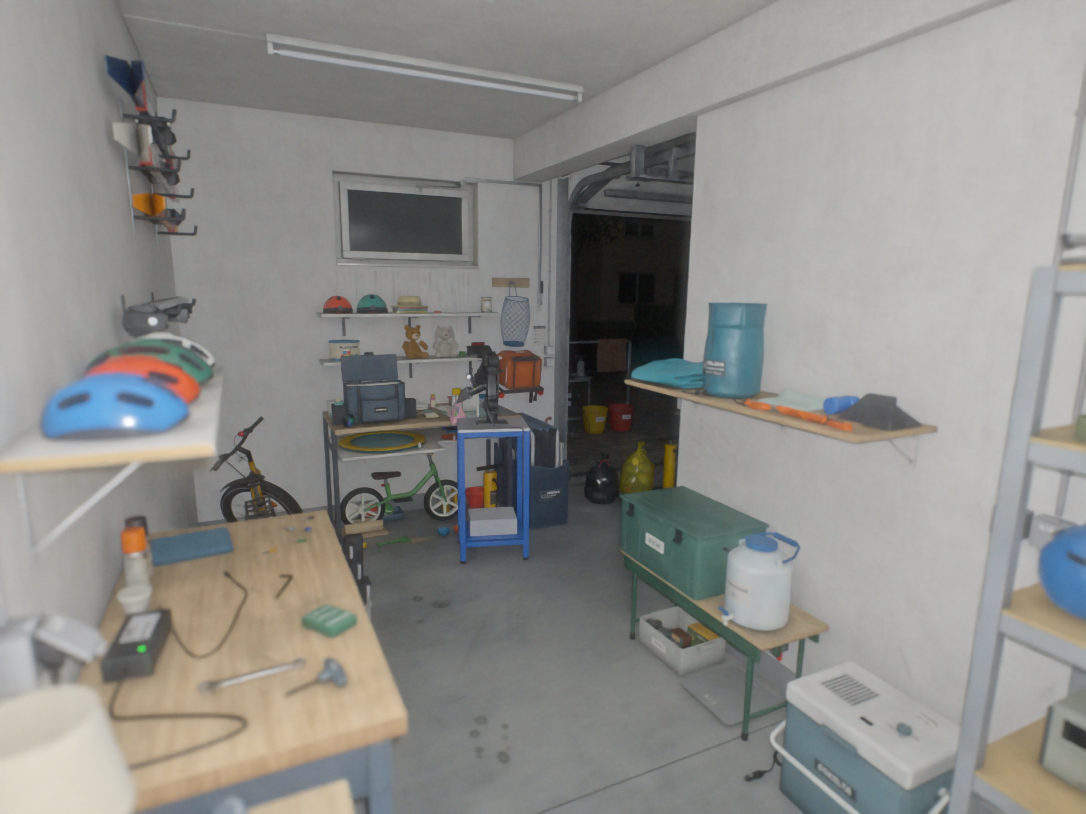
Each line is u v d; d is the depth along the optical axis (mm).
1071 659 1237
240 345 4006
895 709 1905
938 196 1895
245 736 1054
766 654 2685
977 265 1809
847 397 2129
